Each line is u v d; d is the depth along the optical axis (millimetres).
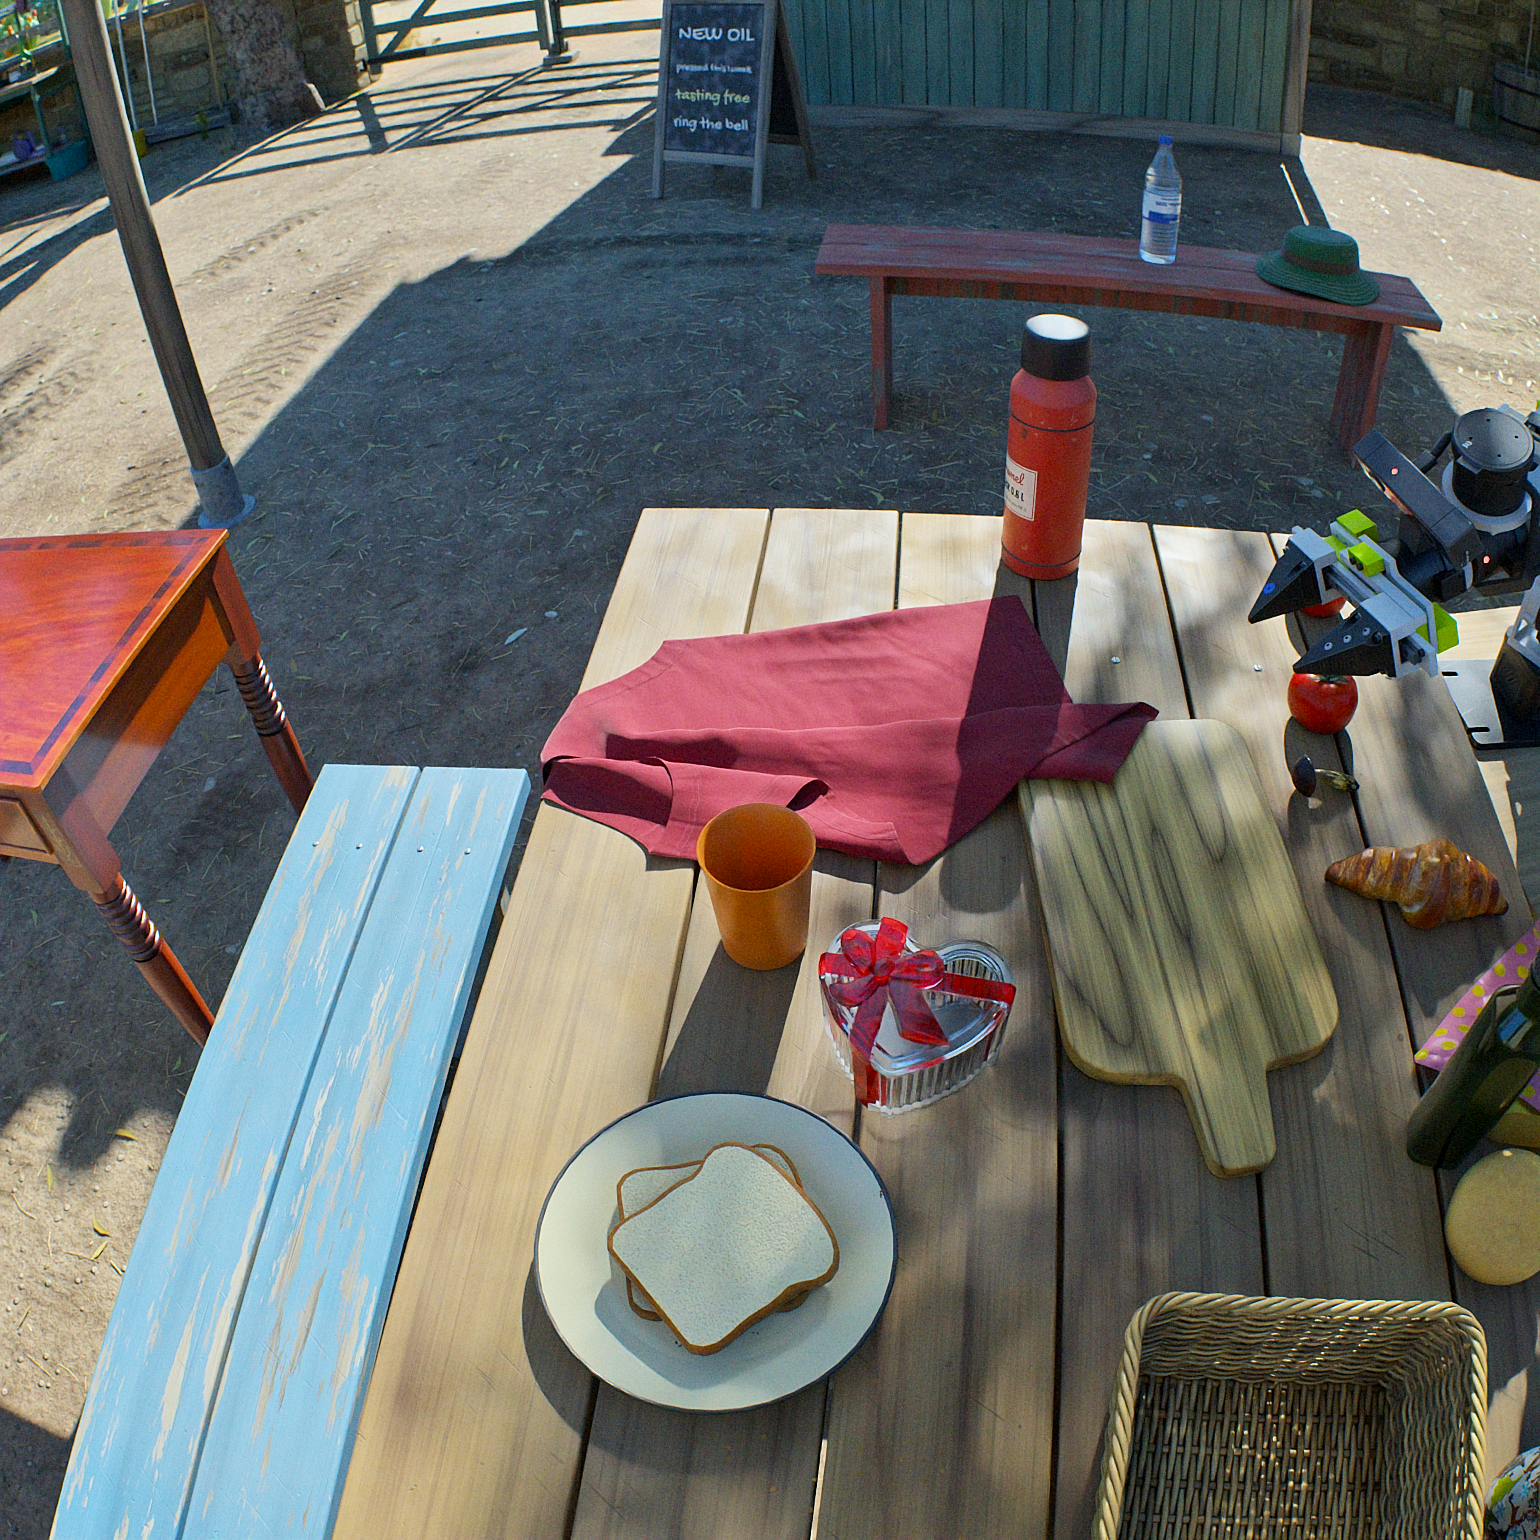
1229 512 2544
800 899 799
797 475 2724
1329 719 944
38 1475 1176
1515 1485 468
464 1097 782
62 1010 1753
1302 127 5209
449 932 1272
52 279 4827
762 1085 778
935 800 942
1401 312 2345
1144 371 3050
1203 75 4562
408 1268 690
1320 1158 696
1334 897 848
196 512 2872
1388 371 3074
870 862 910
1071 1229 685
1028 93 4790
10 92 6377
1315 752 958
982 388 3000
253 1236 1013
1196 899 837
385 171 5175
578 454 2875
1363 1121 711
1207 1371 592
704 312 3455
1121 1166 712
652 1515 572
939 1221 698
